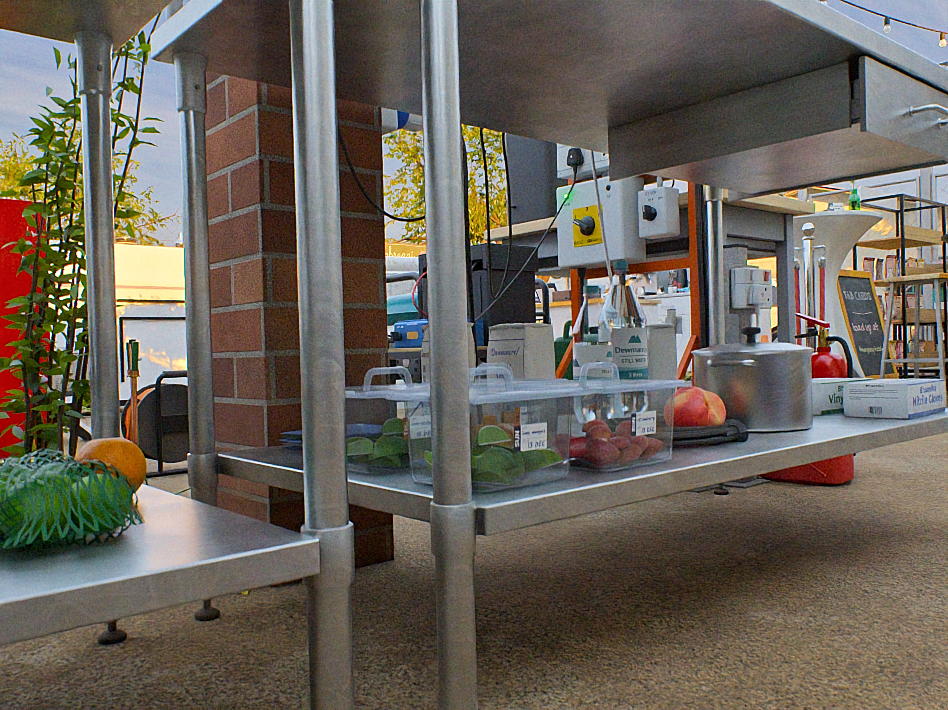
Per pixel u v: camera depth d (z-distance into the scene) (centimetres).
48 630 54.3
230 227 150.2
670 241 266.8
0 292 258.5
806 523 180.1
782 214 270.5
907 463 262.0
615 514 195.3
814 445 122.0
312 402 69.0
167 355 611.3
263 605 131.8
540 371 144.0
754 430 136.9
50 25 112.0
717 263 215.9
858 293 523.0
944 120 150.5
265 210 141.7
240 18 111.4
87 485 68.5
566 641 112.0
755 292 222.4
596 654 107.0
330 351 69.2
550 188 300.9
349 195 152.8
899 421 149.1
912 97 143.4
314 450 69.1
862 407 158.5
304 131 68.8
